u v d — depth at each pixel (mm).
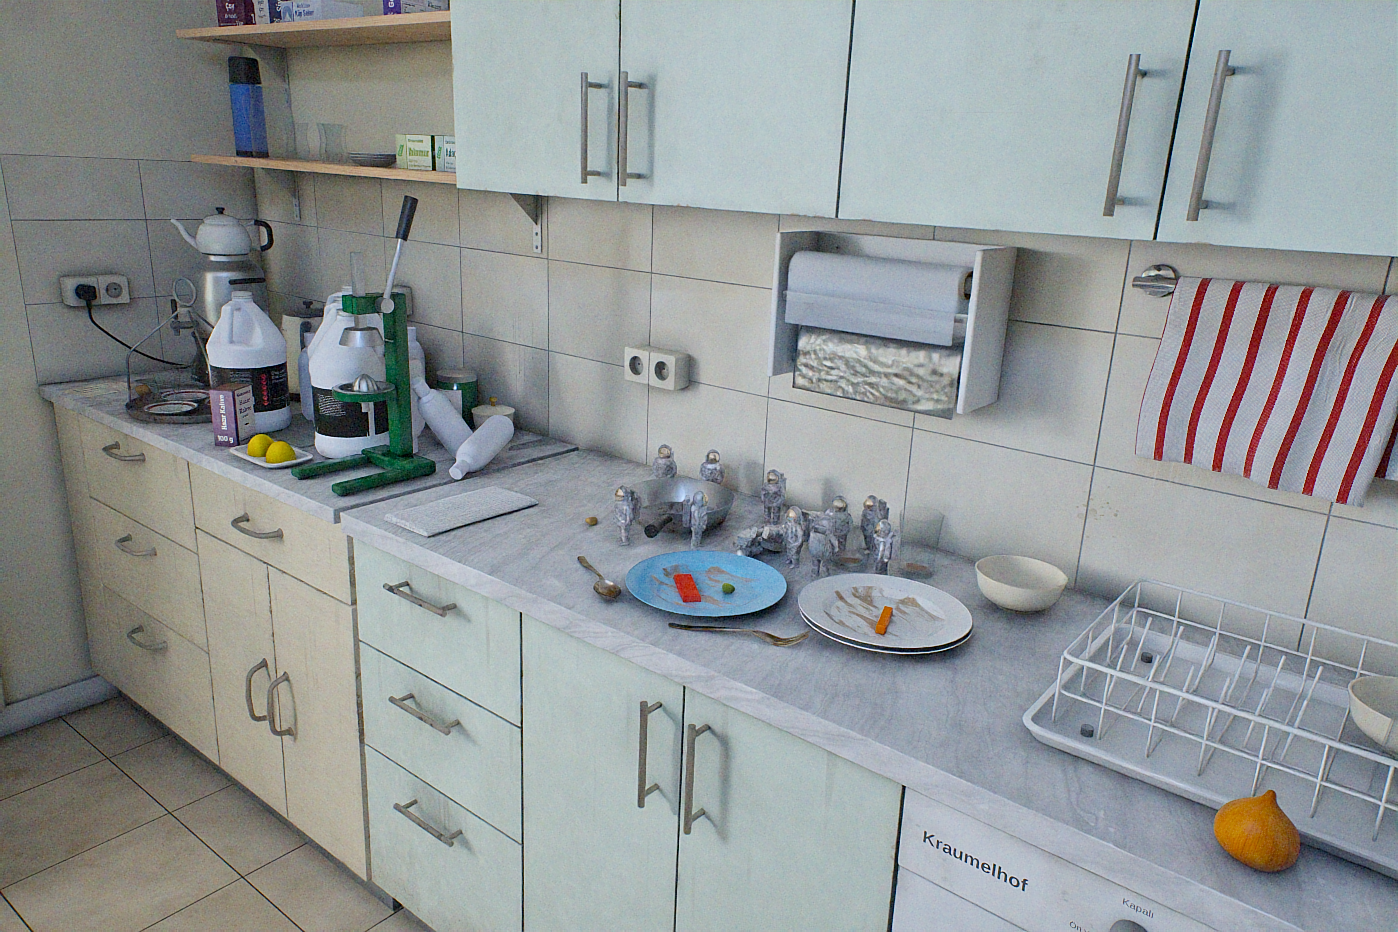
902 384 1589
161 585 2385
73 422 2524
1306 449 1268
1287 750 1093
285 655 2057
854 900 1219
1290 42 984
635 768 1428
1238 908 911
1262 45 999
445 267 2398
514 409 2275
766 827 1288
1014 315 1544
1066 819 1009
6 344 2481
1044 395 1539
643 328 2034
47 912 2073
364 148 2503
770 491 1771
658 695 1367
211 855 2244
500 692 1600
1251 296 1273
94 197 2559
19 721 2678
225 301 2561
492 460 2096
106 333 2589
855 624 1379
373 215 2537
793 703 1199
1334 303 1219
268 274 2913
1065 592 1554
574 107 1587
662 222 1947
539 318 2225
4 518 2558
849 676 1268
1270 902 911
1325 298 1224
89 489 2546
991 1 1151
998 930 1098
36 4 2390
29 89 2411
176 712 2480
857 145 1291
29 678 2684
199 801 2422
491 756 1652
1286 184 1008
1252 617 1418
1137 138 1083
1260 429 1294
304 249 2768
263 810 2396
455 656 1661
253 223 2616
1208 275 1366
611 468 2076
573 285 2137
